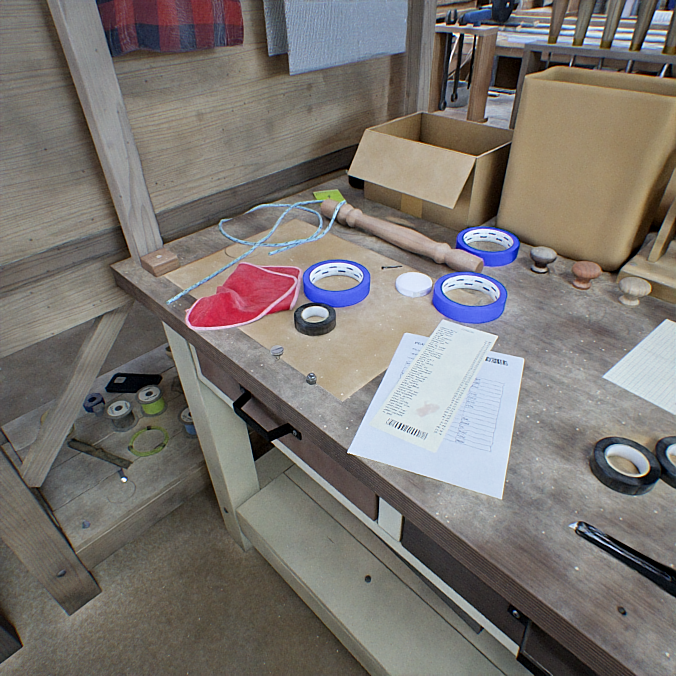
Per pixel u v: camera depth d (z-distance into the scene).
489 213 0.871
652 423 0.501
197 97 0.811
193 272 0.763
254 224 0.894
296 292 0.706
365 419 0.514
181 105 0.798
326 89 0.992
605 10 3.260
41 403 1.707
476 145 0.929
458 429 0.500
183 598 1.176
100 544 1.123
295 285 0.716
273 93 0.909
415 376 0.563
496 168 0.817
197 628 1.123
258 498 1.157
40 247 0.742
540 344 0.604
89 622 1.140
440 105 1.273
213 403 0.930
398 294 0.700
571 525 0.412
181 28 0.652
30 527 0.963
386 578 1.002
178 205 0.874
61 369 1.846
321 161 1.069
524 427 0.501
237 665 1.063
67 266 0.783
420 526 0.450
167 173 0.832
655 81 0.668
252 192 0.975
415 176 0.822
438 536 0.435
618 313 0.650
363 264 0.769
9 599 1.186
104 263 0.838
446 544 0.431
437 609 0.952
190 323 0.651
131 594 1.187
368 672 1.046
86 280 0.829
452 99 1.245
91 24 0.588
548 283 0.712
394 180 0.847
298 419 0.536
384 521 0.599
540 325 0.634
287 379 0.566
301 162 1.030
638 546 0.400
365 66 1.038
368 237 0.842
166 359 1.565
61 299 0.813
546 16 2.835
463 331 0.628
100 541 1.119
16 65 0.628
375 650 0.900
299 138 0.998
